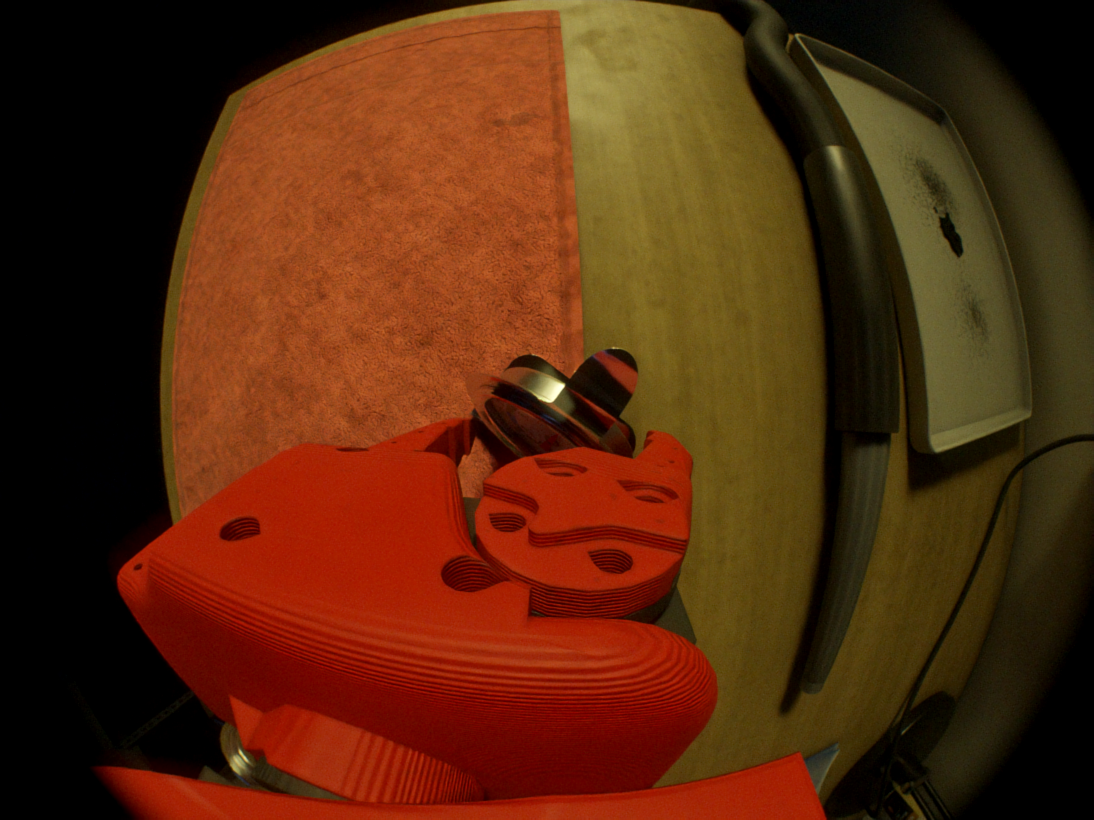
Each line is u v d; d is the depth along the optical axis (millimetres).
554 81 141
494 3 143
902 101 133
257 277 144
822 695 142
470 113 142
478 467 142
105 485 1100
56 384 1124
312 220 143
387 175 143
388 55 142
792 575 142
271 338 144
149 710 415
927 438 124
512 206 142
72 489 1119
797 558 142
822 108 110
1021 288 124
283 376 144
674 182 142
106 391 1094
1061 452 92
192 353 145
